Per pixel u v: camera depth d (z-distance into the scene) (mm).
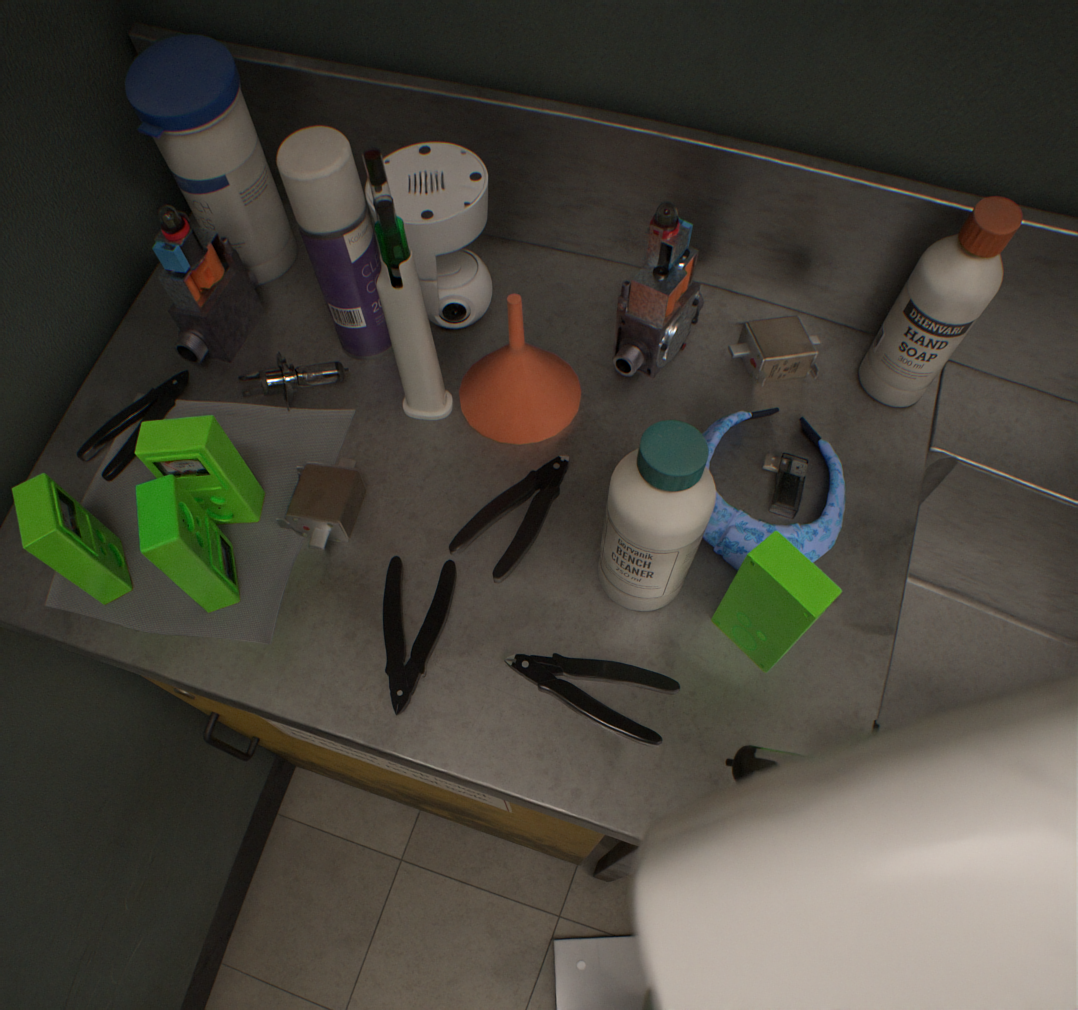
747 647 469
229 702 507
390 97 463
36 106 446
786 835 61
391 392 535
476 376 503
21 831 698
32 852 725
